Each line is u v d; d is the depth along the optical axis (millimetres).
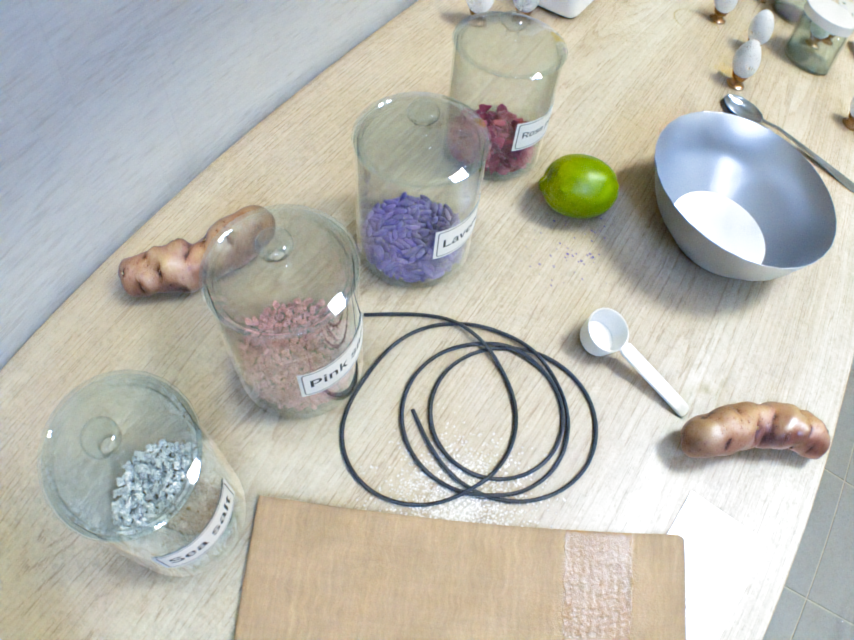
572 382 482
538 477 441
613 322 496
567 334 504
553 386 476
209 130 564
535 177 590
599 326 502
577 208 534
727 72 716
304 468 433
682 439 441
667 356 500
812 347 514
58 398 442
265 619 373
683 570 405
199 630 368
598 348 475
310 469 433
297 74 636
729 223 575
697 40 747
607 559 408
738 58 665
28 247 436
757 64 659
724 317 524
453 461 440
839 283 556
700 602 397
